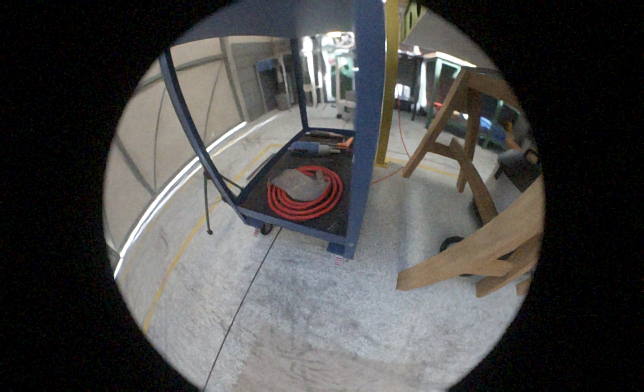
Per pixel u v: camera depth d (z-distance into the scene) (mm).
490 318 282
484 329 264
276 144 1268
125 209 608
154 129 749
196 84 971
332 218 475
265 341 386
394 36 372
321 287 520
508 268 210
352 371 307
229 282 533
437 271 325
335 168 637
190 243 661
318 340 393
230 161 1180
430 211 693
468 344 256
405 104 1756
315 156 690
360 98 141
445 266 303
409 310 423
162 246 642
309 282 535
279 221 445
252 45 1248
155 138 782
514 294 284
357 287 509
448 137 1298
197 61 799
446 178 851
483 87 248
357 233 343
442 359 259
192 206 856
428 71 1247
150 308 366
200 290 496
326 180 591
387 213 711
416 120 1592
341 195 521
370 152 189
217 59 1022
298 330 418
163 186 992
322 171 610
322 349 370
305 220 477
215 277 544
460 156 505
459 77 357
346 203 509
